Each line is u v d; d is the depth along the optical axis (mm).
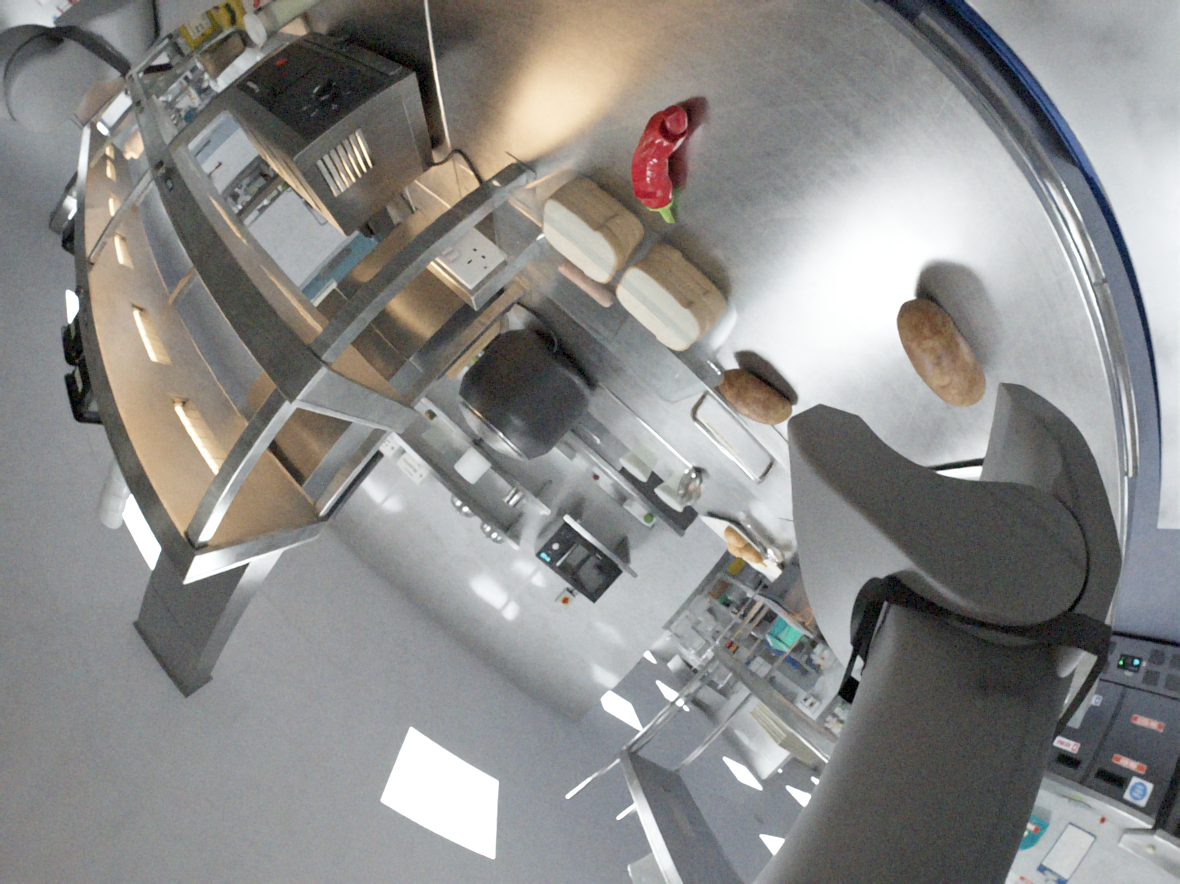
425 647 2308
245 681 971
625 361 701
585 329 805
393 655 1963
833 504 96
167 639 669
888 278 240
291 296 614
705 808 2522
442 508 2804
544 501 2923
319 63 318
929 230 180
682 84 221
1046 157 155
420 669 2047
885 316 269
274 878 322
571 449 2712
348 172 423
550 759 2081
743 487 882
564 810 1639
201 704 695
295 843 523
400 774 1198
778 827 2707
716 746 4503
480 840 1100
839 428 116
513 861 1066
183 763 429
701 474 1048
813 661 4634
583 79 269
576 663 2882
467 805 1275
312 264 3032
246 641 1140
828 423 123
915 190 167
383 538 2717
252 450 383
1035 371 168
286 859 432
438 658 2306
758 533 1029
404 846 834
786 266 315
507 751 1885
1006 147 86
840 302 299
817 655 4725
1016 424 86
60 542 413
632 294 453
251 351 378
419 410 2817
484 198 443
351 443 899
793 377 439
